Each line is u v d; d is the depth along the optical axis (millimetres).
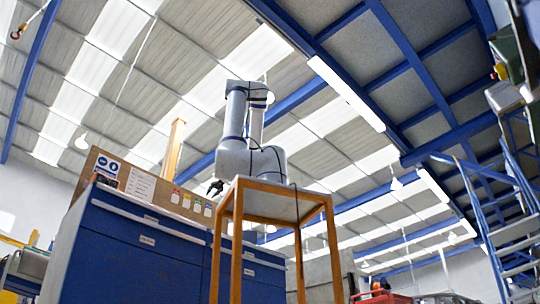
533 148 2932
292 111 8819
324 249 17363
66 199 11610
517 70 1352
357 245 17081
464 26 3293
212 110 8763
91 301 1027
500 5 2400
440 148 4446
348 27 3474
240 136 1579
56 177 11656
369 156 10430
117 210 1257
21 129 9282
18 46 6714
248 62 7472
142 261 1265
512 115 2471
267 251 1806
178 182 10853
